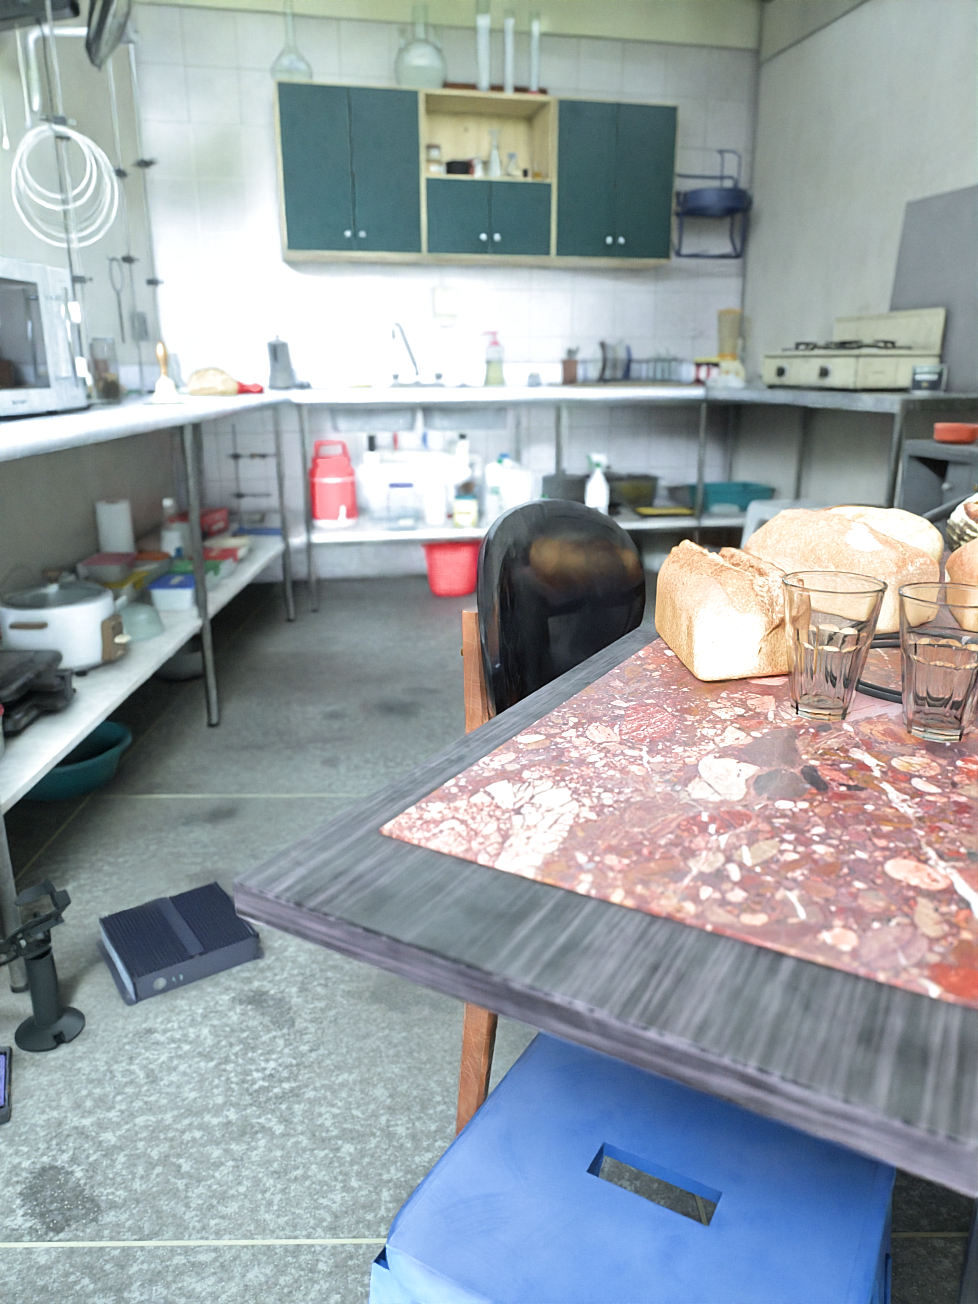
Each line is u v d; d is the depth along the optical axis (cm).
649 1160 68.4
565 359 432.3
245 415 430.2
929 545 126.2
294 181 379.3
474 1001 46.8
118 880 191.5
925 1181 120.7
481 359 447.2
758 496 443.5
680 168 443.2
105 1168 122.9
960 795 64.0
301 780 237.4
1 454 143.2
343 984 159.3
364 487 451.6
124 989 157.8
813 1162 68.2
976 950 47.1
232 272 412.4
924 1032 41.7
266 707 287.9
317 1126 129.6
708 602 86.2
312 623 381.1
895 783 65.8
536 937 48.7
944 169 326.6
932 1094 38.2
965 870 54.5
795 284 421.4
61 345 199.6
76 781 225.6
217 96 392.6
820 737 73.9
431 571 424.5
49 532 304.5
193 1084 137.2
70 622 209.1
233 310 416.8
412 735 266.0
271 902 52.8
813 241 405.7
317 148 377.7
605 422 469.5
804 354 351.3
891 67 349.6
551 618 109.6
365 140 380.8
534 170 423.0
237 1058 142.3
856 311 379.9
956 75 318.2
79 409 225.6
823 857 56.0
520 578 101.7
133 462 378.8
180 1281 107.8
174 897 176.3
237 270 412.7
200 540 257.2
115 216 361.3
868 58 362.1
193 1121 130.5
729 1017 42.7
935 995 44.1
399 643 353.5
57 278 197.9
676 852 56.6
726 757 70.2
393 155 384.7
